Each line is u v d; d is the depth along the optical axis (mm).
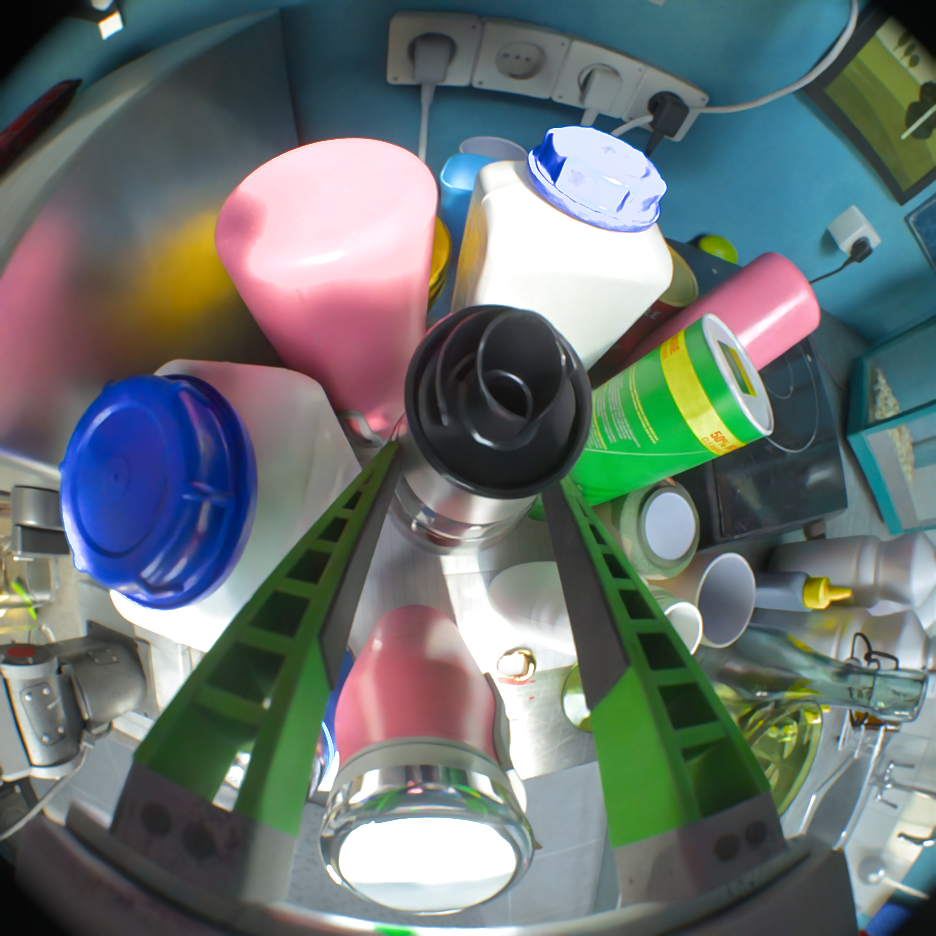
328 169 79
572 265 130
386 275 91
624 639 60
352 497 88
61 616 191
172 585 59
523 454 97
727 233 378
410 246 88
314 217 75
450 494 104
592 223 111
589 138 100
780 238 353
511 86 187
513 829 55
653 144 222
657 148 266
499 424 83
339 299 90
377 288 94
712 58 127
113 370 83
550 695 271
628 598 75
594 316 167
